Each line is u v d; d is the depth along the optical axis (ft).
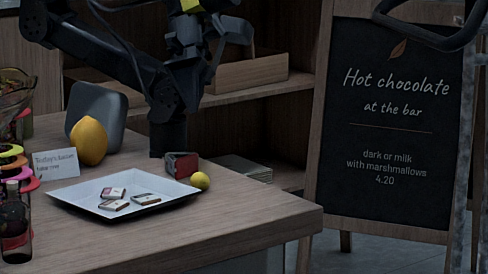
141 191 5.173
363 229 10.011
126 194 5.129
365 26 9.978
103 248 4.497
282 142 13.568
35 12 5.737
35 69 10.199
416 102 9.804
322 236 11.966
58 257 4.394
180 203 5.051
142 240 4.591
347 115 10.070
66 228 4.719
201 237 4.631
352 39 10.031
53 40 5.813
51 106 10.397
